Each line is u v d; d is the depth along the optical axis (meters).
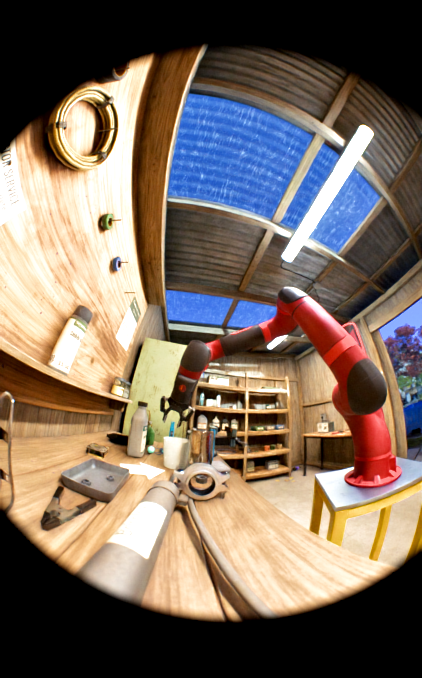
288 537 0.083
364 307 2.069
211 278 1.540
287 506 0.898
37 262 0.152
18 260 0.098
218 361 2.967
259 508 0.175
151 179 0.394
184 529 0.103
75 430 0.334
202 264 1.379
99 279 0.438
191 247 1.208
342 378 0.308
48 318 0.230
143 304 0.996
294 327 0.608
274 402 2.845
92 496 0.095
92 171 0.169
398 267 1.222
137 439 0.399
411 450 0.942
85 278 0.357
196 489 0.221
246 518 0.144
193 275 1.486
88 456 0.230
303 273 1.499
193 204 0.765
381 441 0.253
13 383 0.110
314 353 2.989
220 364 2.948
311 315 0.407
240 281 1.613
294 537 0.080
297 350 3.526
